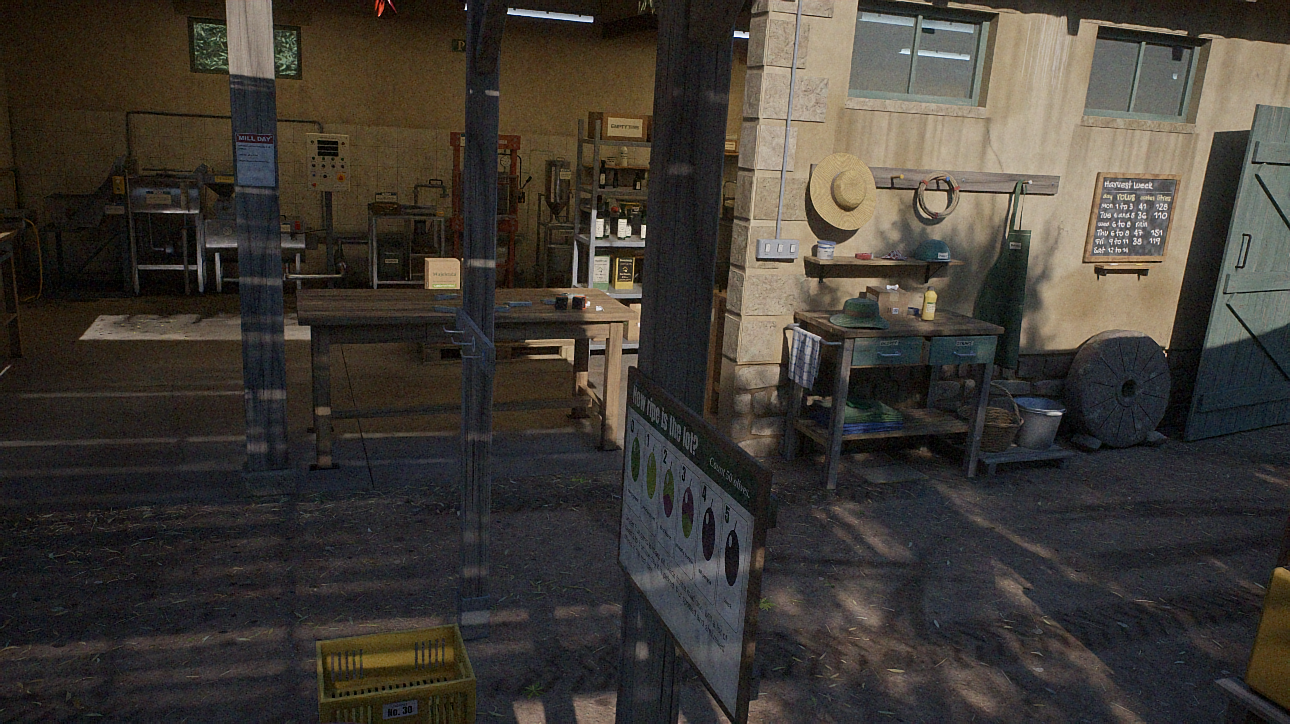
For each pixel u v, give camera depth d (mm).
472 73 2835
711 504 1253
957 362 4925
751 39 4829
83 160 8714
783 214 4966
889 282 5318
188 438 5085
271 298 4209
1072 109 5443
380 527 4161
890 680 3233
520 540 4118
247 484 4354
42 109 8502
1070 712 3115
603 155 10404
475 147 2894
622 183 10563
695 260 1438
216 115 8973
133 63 8657
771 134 4824
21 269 8329
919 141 5147
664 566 1422
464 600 3274
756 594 1149
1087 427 5774
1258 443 6200
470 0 2798
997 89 5232
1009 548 4350
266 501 4355
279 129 9215
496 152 2920
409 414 5160
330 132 9381
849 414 4990
